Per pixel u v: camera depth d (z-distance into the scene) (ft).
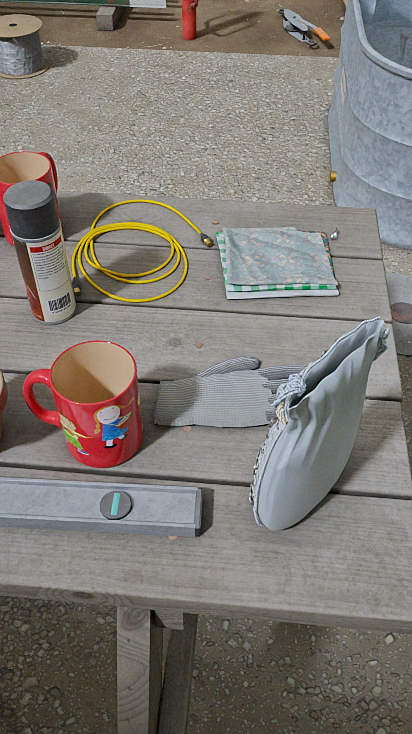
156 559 2.293
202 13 12.397
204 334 3.053
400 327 6.595
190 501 2.397
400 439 2.651
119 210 3.738
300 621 2.240
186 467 2.554
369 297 3.237
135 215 3.705
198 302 3.205
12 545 2.326
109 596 2.233
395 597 2.205
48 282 2.904
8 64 10.359
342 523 2.392
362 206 7.501
